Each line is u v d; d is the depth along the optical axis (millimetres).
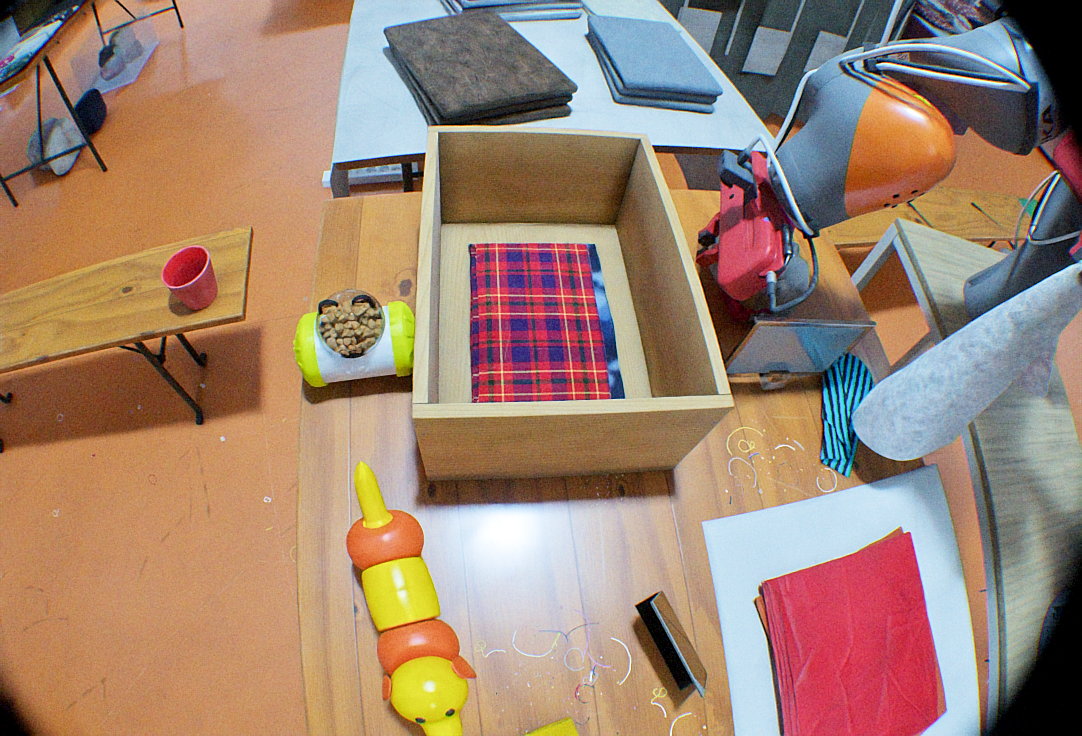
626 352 627
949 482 1359
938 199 1380
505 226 714
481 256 660
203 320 959
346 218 716
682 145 847
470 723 422
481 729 420
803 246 754
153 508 1201
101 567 1093
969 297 738
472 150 606
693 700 438
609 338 628
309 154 1900
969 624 448
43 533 1103
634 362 621
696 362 477
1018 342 338
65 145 1794
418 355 432
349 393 586
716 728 421
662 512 539
